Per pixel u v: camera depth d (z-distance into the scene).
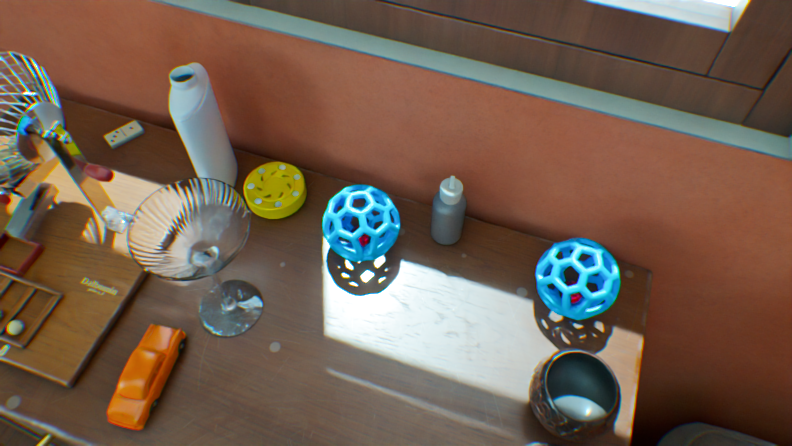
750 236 0.648
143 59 0.766
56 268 0.691
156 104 0.838
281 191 0.747
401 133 0.710
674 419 1.079
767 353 0.814
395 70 0.632
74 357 0.631
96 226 0.724
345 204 0.662
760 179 0.582
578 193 0.688
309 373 0.641
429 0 0.585
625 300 0.694
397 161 0.755
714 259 0.698
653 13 0.520
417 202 0.770
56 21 0.764
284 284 0.701
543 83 0.608
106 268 0.692
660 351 0.906
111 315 0.659
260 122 0.788
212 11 0.666
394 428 0.610
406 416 0.617
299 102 0.728
